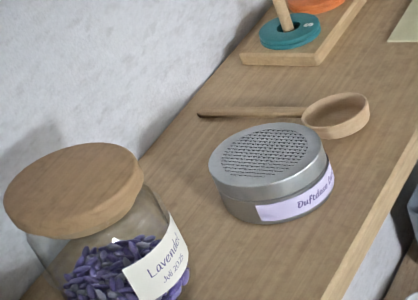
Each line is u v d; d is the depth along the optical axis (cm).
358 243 51.1
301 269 50.3
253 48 69.2
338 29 68.8
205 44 69.4
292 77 66.7
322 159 53.4
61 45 56.3
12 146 53.5
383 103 61.0
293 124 56.0
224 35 71.5
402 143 57.0
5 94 52.7
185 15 67.0
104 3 59.4
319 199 53.7
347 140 58.7
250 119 63.6
